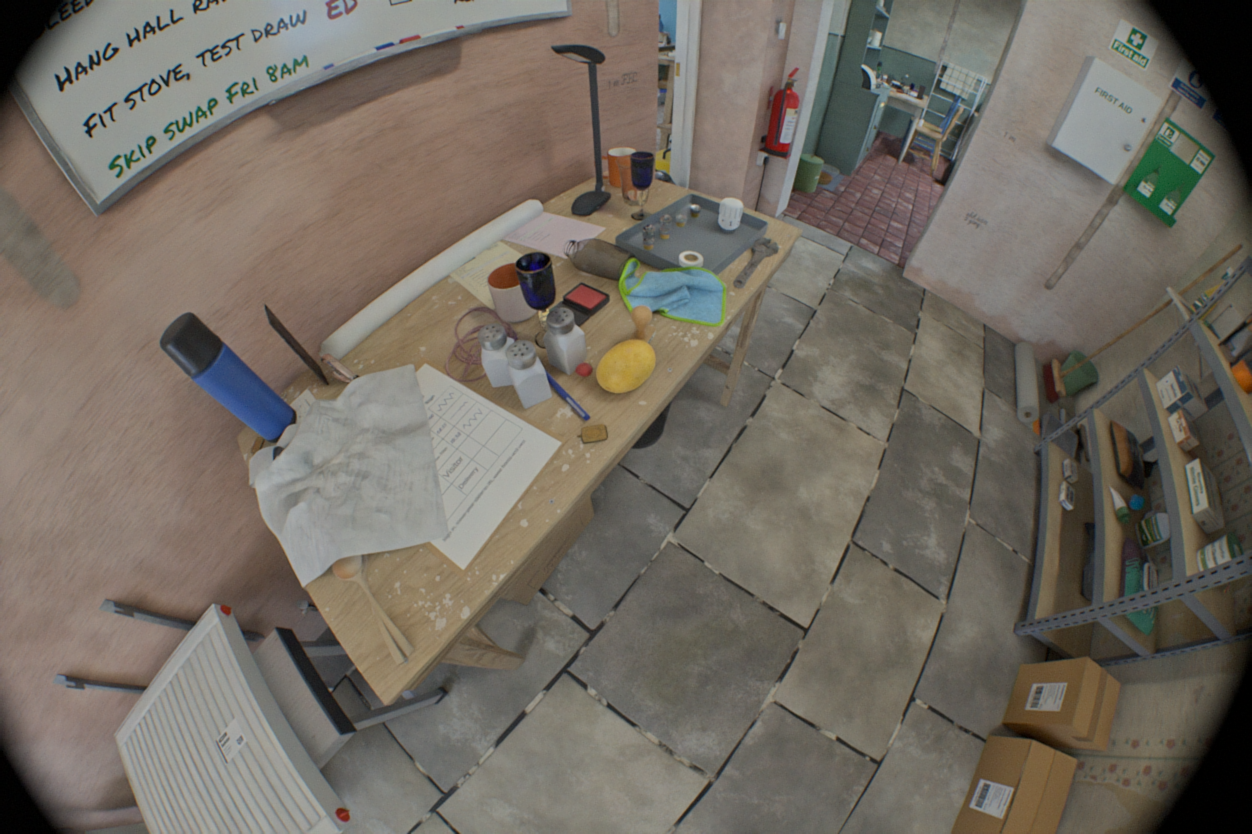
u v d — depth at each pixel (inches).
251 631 30.93
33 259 6.85
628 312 25.92
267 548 29.75
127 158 9.07
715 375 62.46
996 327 66.75
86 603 13.80
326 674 38.68
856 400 58.43
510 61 24.54
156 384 16.29
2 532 7.52
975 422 54.47
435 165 26.06
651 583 45.34
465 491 19.05
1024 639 33.90
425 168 25.56
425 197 27.15
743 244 28.29
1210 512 12.98
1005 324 64.51
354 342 25.35
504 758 34.29
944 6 87.81
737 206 28.52
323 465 19.13
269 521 17.70
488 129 27.55
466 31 18.60
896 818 25.58
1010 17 70.14
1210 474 14.69
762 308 71.17
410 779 32.17
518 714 37.25
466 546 17.47
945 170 113.06
